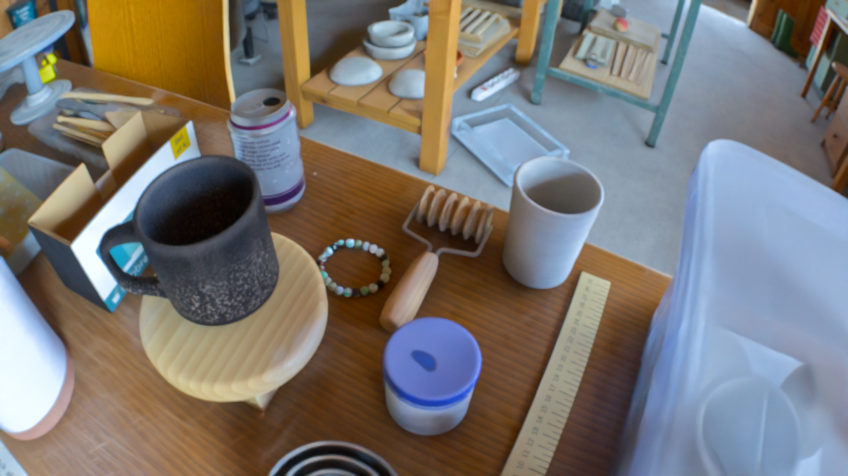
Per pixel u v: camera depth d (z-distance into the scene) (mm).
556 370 378
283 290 346
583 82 1921
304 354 319
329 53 2357
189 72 729
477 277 445
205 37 674
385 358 311
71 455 286
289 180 461
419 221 476
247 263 298
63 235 384
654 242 1553
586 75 1924
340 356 381
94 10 677
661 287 446
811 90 2846
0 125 612
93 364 347
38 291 391
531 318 416
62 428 300
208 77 713
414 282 405
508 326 410
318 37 2500
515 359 388
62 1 1706
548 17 1799
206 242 265
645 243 1548
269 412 342
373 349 388
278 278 353
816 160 2089
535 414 351
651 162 1872
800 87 2828
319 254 453
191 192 333
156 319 318
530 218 382
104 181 426
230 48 1931
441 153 1664
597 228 1583
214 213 355
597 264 463
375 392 362
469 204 463
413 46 1910
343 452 311
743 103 2409
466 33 1946
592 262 464
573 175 419
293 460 298
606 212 1640
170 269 273
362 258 453
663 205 1690
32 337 276
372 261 451
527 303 427
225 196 345
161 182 306
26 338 267
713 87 2491
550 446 333
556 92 2198
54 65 765
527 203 376
